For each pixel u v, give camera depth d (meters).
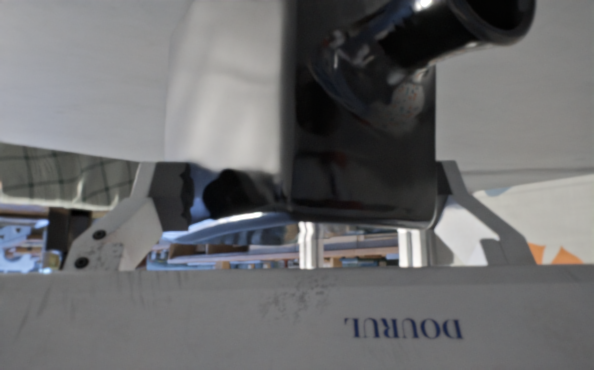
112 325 0.100
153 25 0.214
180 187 0.140
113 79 0.273
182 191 0.140
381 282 0.109
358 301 0.106
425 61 0.109
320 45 0.113
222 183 0.141
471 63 0.255
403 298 0.107
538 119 0.351
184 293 0.105
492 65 0.258
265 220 0.117
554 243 0.581
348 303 0.105
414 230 0.130
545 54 0.245
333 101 0.114
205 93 0.162
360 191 0.116
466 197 0.141
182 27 0.197
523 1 0.102
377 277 0.111
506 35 0.093
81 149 0.427
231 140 0.138
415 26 0.099
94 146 0.418
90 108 0.321
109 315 0.101
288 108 0.110
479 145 0.423
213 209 0.145
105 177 0.878
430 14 0.093
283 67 0.114
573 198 0.570
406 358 0.097
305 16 0.113
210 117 0.156
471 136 0.394
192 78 0.177
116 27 0.215
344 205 0.113
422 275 0.112
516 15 0.101
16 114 0.332
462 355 0.098
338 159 0.113
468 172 0.539
